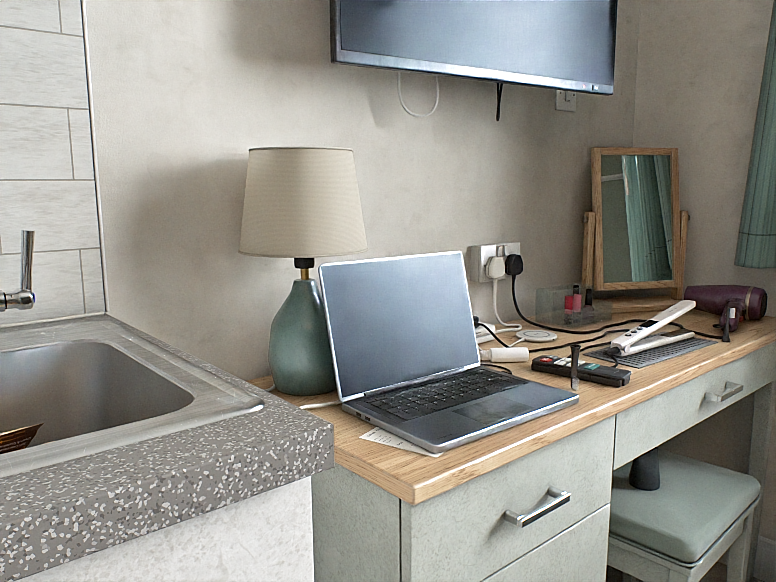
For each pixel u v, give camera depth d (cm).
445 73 114.9
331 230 95.0
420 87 131.6
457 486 79.1
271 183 94.0
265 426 50.3
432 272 110.3
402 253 134.1
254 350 113.6
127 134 94.8
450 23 113.9
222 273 107.7
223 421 51.4
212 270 106.4
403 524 75.5
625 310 166.4
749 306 152.6
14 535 36.3
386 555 78.7
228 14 102.7
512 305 160.8
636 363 118.8
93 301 93.8
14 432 61.4
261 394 58.0
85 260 92.4
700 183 175.6
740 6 162.8
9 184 84.9
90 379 78.5
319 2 113.5
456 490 79.1
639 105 186.5
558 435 89.9
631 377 111.2
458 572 81.4
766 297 154.9
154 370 65.8
